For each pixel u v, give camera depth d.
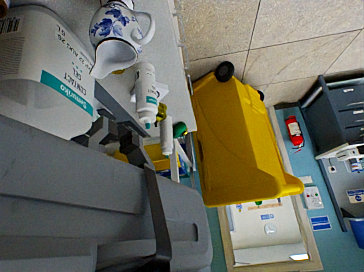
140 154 0.180
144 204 0.135
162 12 0.379
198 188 2.700
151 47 0.457
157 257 0.104
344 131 2.054
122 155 1.137
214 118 1.858
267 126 2.189
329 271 2.230
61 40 0.345
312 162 2.630
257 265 2.366
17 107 0.266
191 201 0.188
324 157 2.539
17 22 0.312
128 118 0.775
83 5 0.348
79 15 0.364
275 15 1.457
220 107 1.835
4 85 0.273
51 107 0.299
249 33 1.587
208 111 1.922
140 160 0.180
